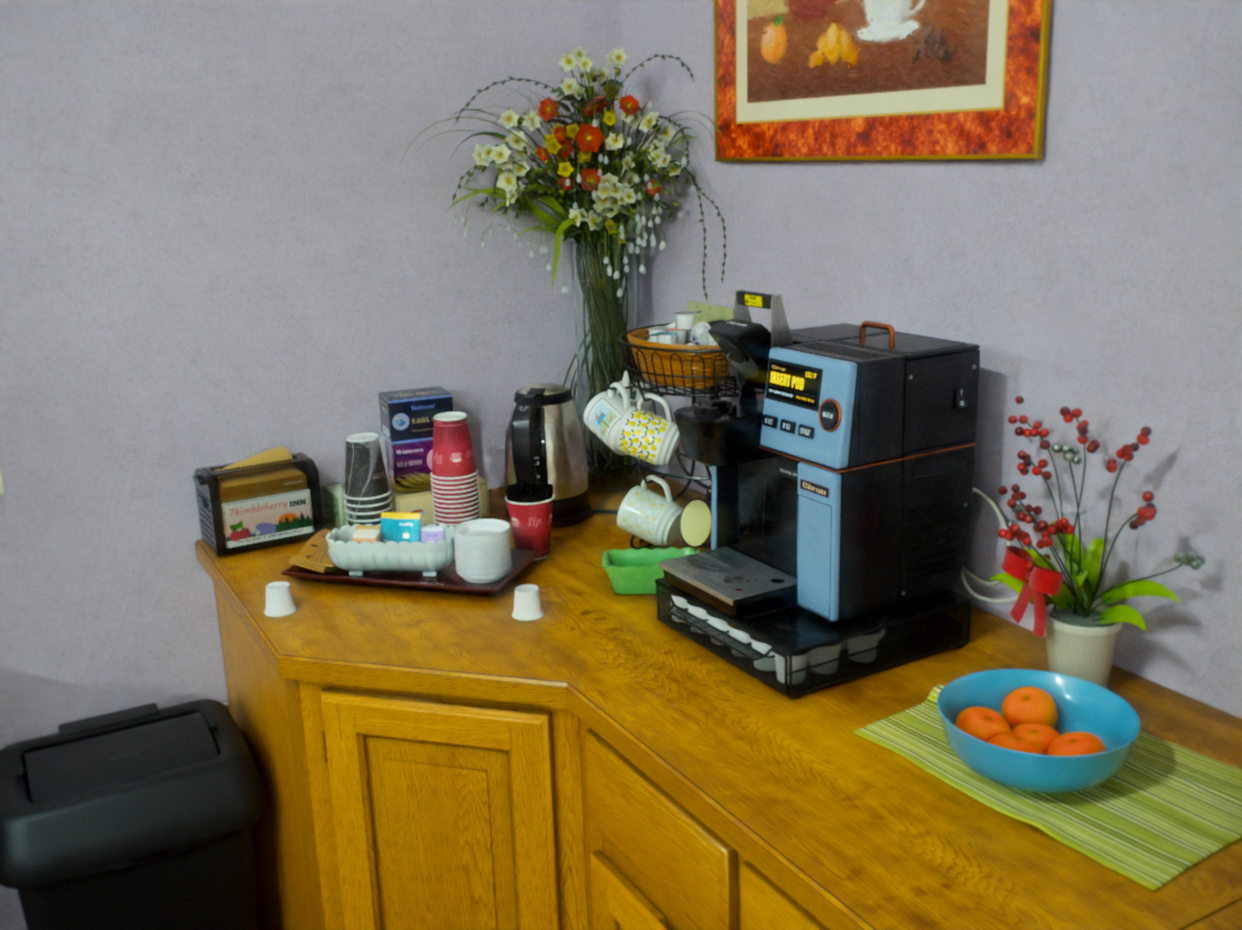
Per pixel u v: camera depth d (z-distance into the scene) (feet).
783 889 4.086
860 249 6.520
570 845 5.766
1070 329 5.376
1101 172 5.107
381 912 6.156
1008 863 3.995
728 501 6.050
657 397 6.725
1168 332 4.944
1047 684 4.787
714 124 7.129
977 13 5.487
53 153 6.797
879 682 5.352
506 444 7.710
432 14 7.674
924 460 5.429
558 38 8.124
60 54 6.709
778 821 4.285
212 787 6.606
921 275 6.144
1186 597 5.063
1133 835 4.121
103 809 6.345
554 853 5.748
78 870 6.304
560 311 8.573
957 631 5.710
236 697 7.651
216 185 7.259
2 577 7.144
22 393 6.984
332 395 7.890
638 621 6.124
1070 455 4.917
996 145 5.509
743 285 7.530
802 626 5.393
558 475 7.585
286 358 7.690
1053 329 5.459
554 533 7.563
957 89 5.663
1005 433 5.809
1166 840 4.085
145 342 7.253
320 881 6.251
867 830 4.212
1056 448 4.945
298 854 6.605
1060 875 3.922
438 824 5.868
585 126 7.588
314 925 6.514
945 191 5.909
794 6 6.600
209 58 7.088
